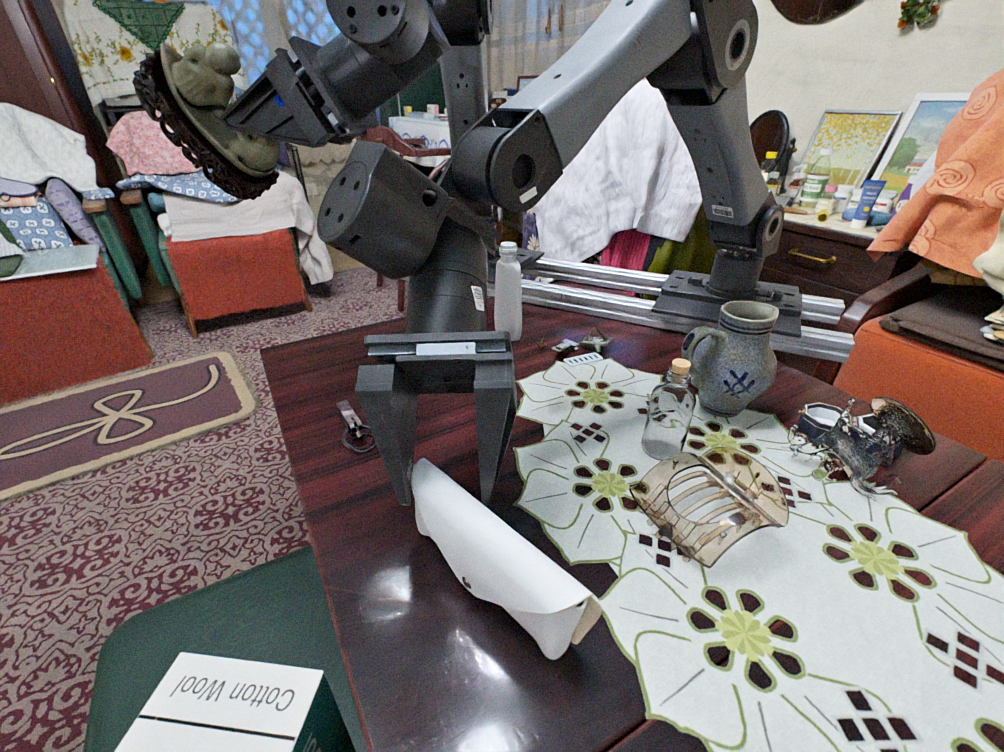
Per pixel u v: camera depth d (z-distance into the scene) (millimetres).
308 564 563
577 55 368
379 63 396
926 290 1191
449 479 339
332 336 690
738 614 317
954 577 338
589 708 271
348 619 319
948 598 325
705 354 477
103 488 1257
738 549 362
